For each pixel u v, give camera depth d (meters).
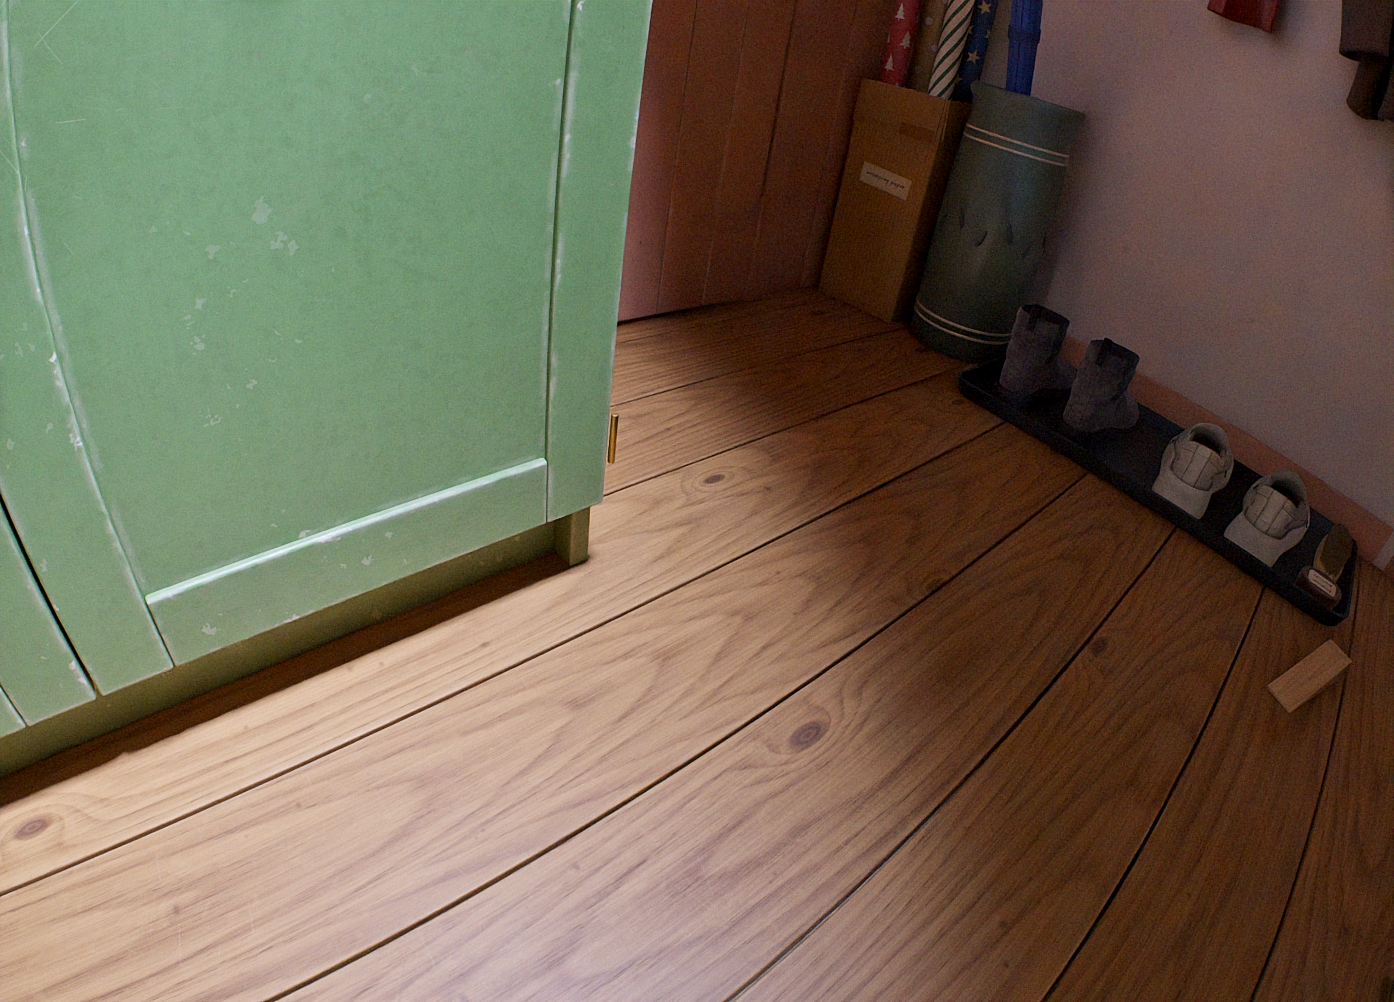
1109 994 0.395
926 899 0.453
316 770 0.461
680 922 0.422
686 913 0.428
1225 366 1.044
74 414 0.297
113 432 0.321
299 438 0.408
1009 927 0.438
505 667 0.570
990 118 1.019
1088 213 1.144
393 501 0.482
